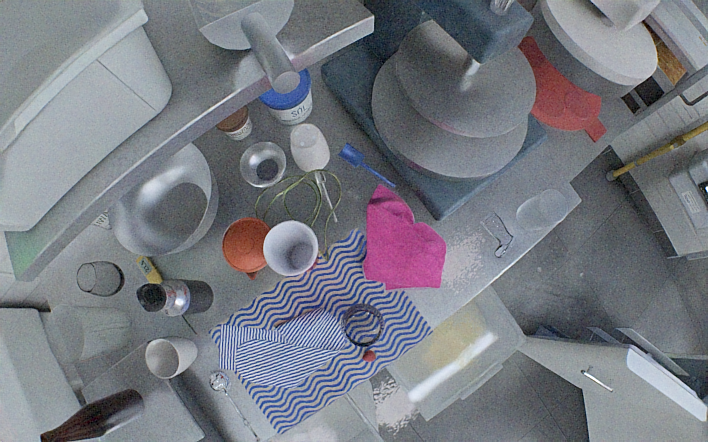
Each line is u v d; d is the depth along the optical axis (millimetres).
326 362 633
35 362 621
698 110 950
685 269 1530
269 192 707
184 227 686
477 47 412
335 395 625
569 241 1570
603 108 840
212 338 648
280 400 625
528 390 1433
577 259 1552
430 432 1404
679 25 620
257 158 709
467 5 381
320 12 342
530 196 704
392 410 1427
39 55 230
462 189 634
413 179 643
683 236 1363
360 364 639
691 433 671
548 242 1570
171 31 342
